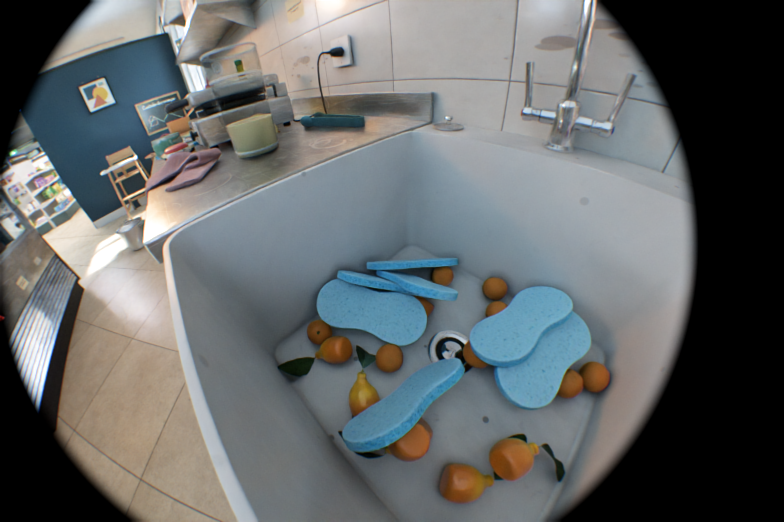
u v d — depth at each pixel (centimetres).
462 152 40.3
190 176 41.0
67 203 357.3
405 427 21.4
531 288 38.7
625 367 23.4
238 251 31.9
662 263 20.7
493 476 22.9
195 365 12.1
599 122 24.4
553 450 23.0
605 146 28.4
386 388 35.8
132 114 247.1
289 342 45.0
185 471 63.4
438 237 54.6
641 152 24.1
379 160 43.4
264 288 37.3
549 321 30.5
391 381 36.6
